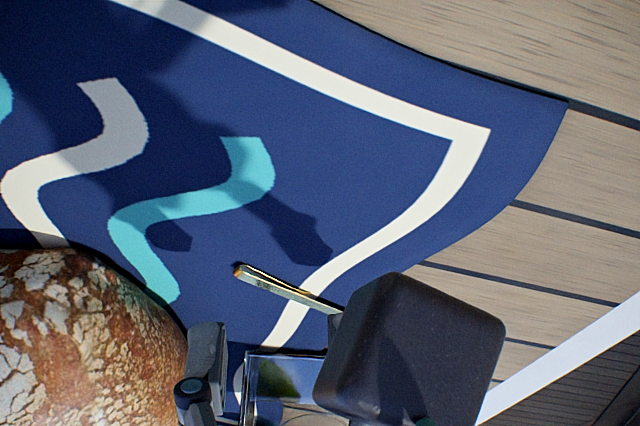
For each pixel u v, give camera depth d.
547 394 2.176
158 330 0.330
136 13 0.196
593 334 0.360
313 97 0.220
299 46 0.202
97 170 0.262
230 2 0.190
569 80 0.206
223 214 0.281
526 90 0.210
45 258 0.302
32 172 0.266
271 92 0.220
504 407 0.460
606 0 0.180
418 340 0.125
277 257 0.305
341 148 0.240
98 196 0.277
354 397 0.121
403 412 0.122
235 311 0.353
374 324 0.125
